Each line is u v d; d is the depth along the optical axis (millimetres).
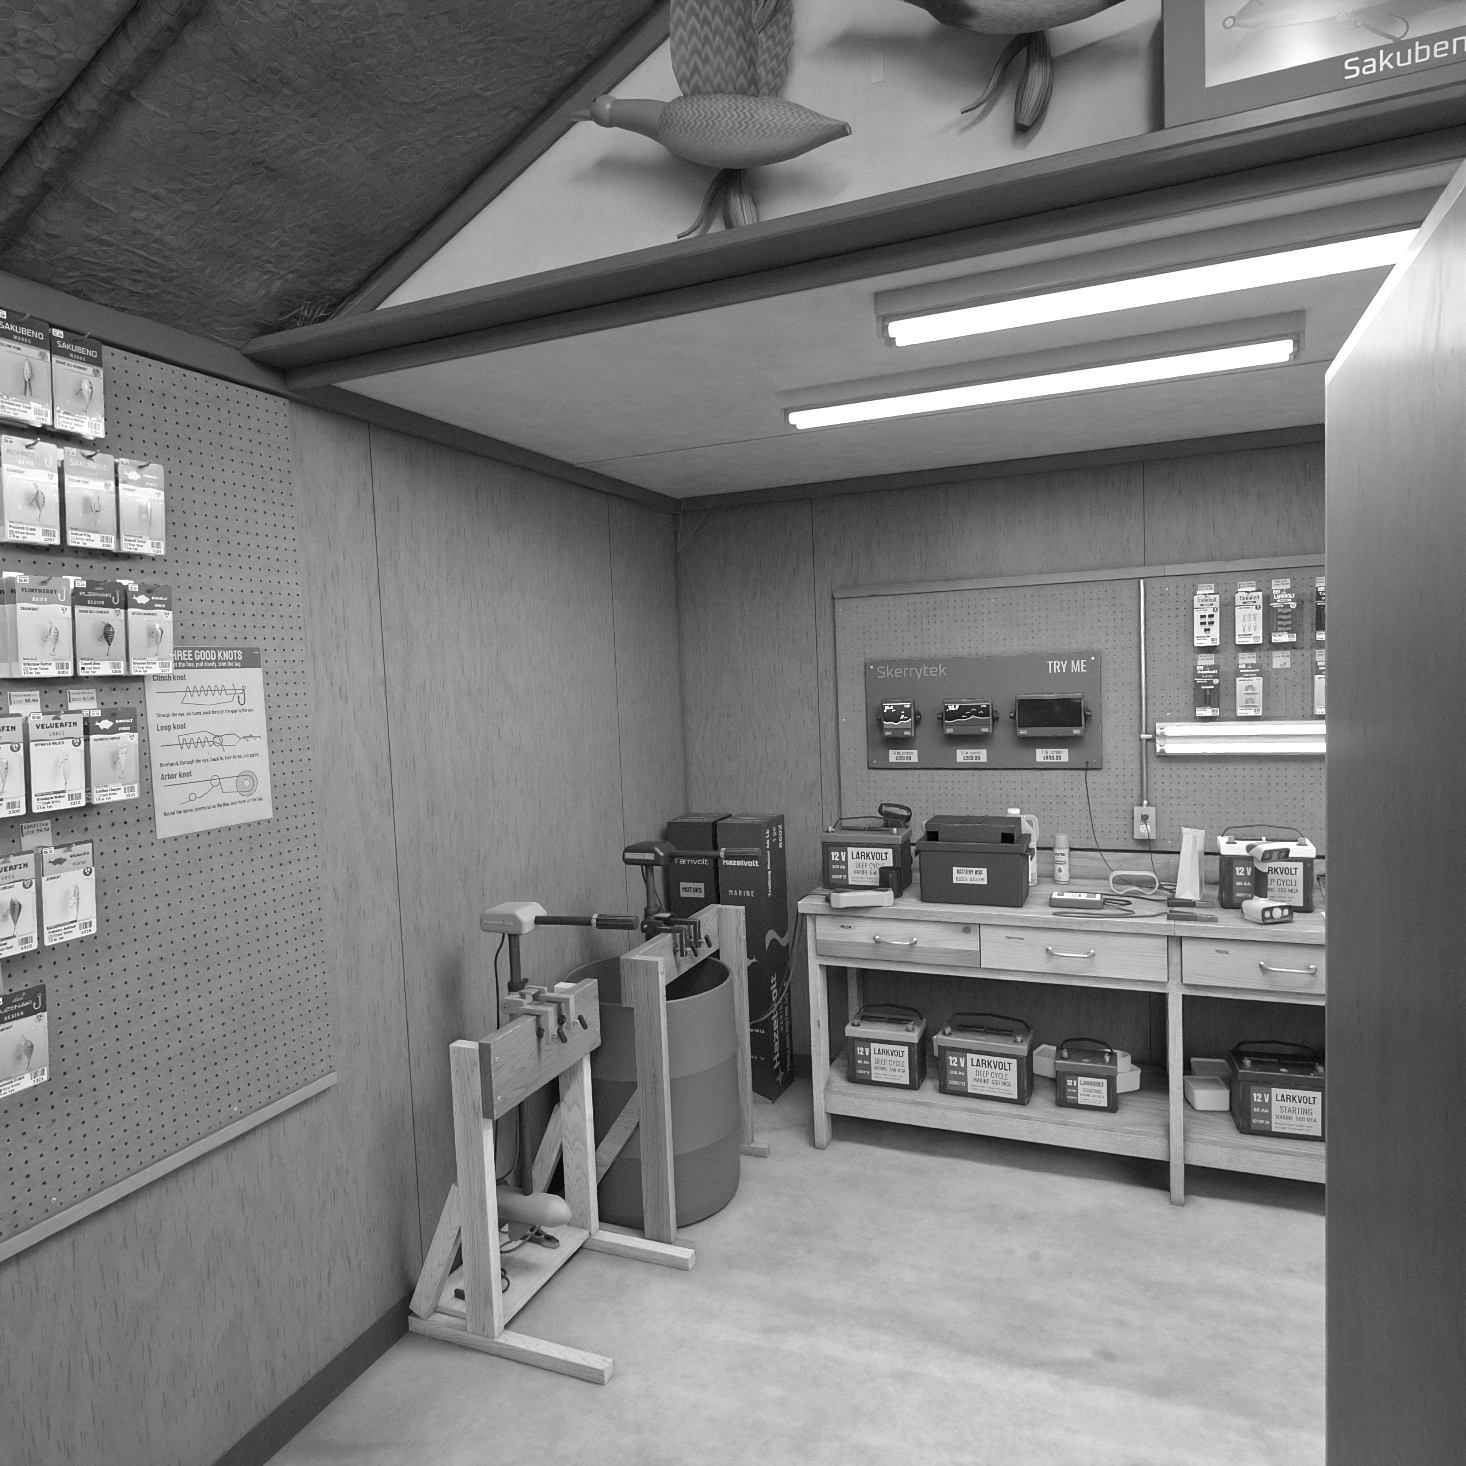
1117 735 3526
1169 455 3388
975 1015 3485
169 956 1964
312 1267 2321
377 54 1631
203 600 2044
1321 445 3239
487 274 2036
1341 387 1144
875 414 2567
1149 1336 2479
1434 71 1292
